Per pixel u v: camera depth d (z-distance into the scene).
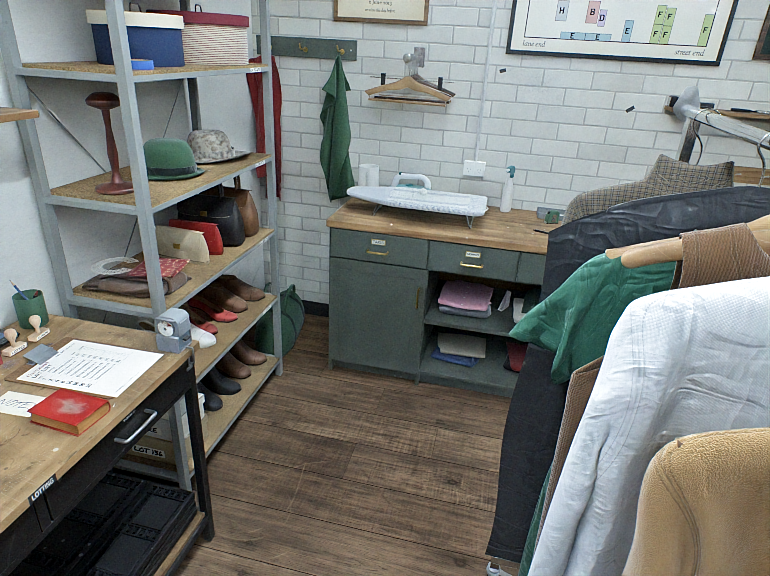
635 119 2.646
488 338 3.203
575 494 0.594
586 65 2.599
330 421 2.584
